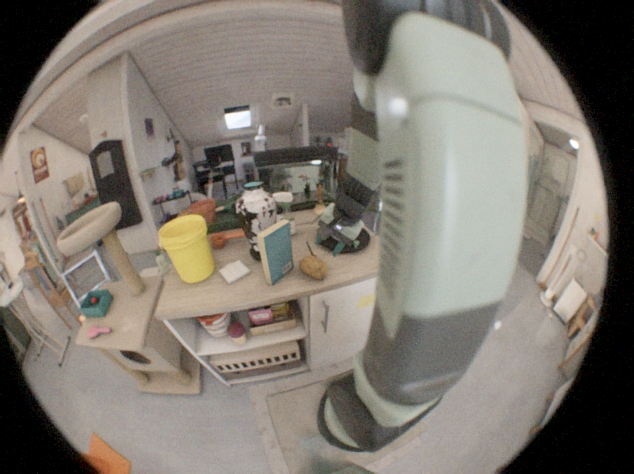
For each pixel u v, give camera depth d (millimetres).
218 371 853
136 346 528
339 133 4923
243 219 625
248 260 746
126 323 612
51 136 986
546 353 467
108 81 979
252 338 770
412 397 85
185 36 1135
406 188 75
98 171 1420
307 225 965
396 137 77
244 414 791
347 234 447
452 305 69
